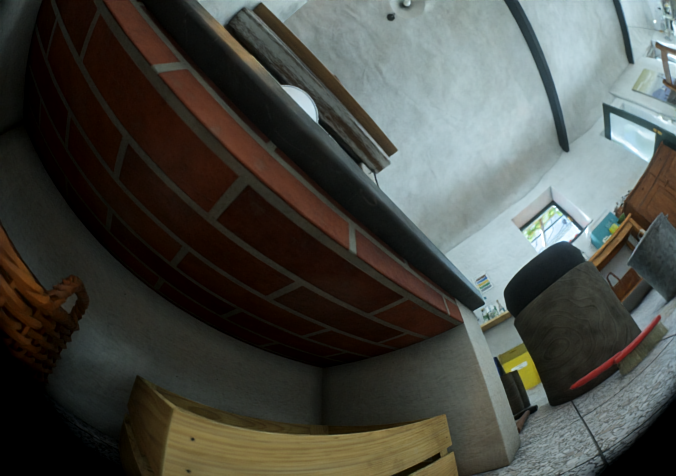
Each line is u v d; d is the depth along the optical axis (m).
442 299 0.344
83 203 0.185
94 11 0.083
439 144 2.794
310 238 0.213
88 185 0.172
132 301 0.227
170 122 0.152
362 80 2.378
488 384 0.223
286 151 0.246
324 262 0.230
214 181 0.180
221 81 0.205
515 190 2.846
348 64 2.299
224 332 0.342
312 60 1.289
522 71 2.255
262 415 0.240
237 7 0.944
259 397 0.276
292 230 0.207
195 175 0.176
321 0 1.958
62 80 0.101
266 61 1.147
